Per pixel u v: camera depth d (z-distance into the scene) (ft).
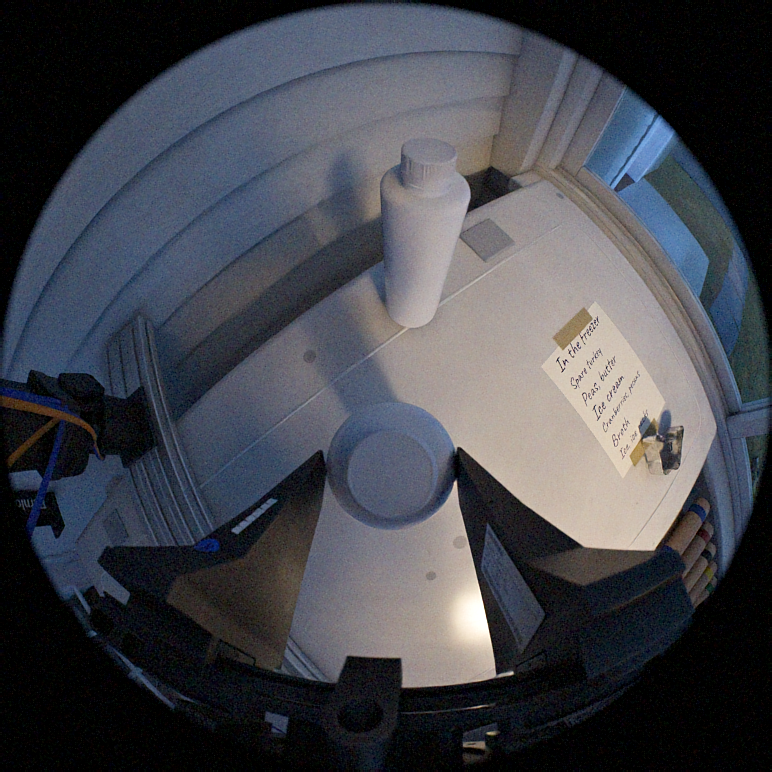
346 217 1.375
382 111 0.831
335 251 1.595
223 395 0.899
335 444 0.348
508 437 0.851
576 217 1.013
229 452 0.864
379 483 0.266
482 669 0.685
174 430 0.855
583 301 0.930
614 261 0.968
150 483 0.757
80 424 0.338
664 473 0.737
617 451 0.822
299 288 1.665
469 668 0.690
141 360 0.831
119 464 1.563
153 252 0.764
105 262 0.621
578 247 0.978
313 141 0.822
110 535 0.785
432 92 0.817
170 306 1.044
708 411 0.821
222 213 0.886
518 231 0.991
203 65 0.291
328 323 0.933
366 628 0.745
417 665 0.705
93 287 0.640
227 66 0.344
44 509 0.800
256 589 0.187
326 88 0.625
